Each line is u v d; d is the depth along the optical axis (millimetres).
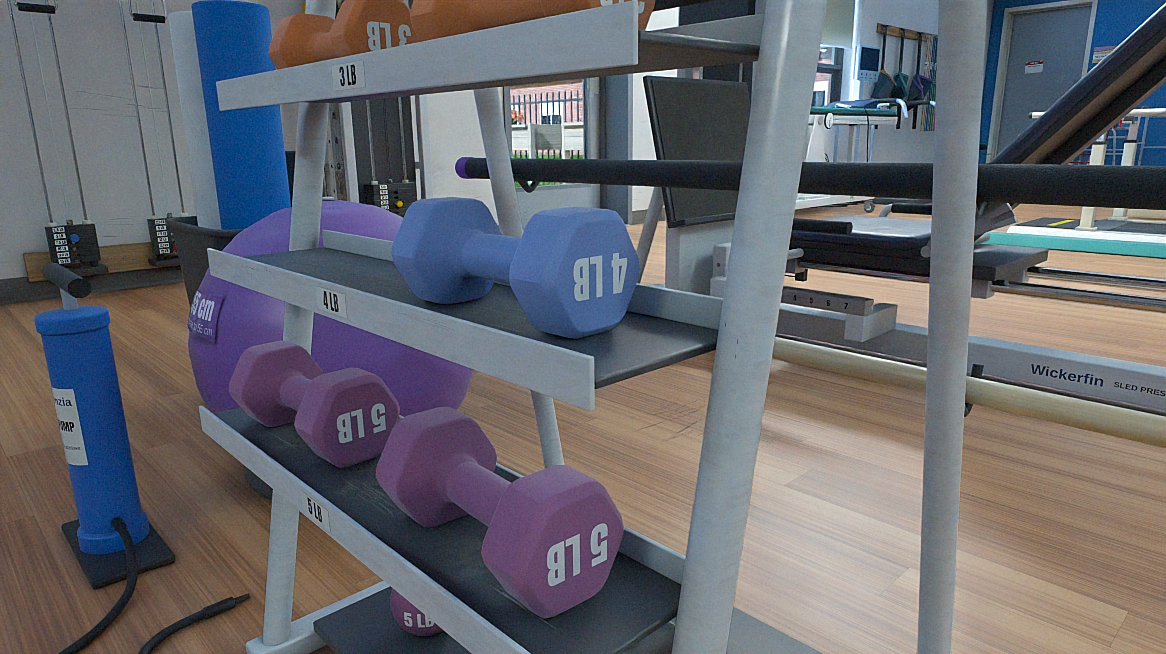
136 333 2523
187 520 1259
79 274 3082
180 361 2188
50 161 3053
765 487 1349
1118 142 8829
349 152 3655
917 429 1605
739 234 407
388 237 1261
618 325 471
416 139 4188
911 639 936
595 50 360
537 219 430
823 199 5618
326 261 743
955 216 588
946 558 713
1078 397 1786
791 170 397
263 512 1283
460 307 528
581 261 420
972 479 1369
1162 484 1339
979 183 612
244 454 695
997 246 2002
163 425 1689
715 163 808
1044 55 9342
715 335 444
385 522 561
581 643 423
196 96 1641
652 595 467
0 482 1412
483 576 490
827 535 1183
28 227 3041
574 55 371
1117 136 8748
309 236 833
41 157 3030
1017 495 1306
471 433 551
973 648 918
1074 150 1677
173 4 3256
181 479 1414
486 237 499
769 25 394
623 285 449
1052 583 1049
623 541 511
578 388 369
